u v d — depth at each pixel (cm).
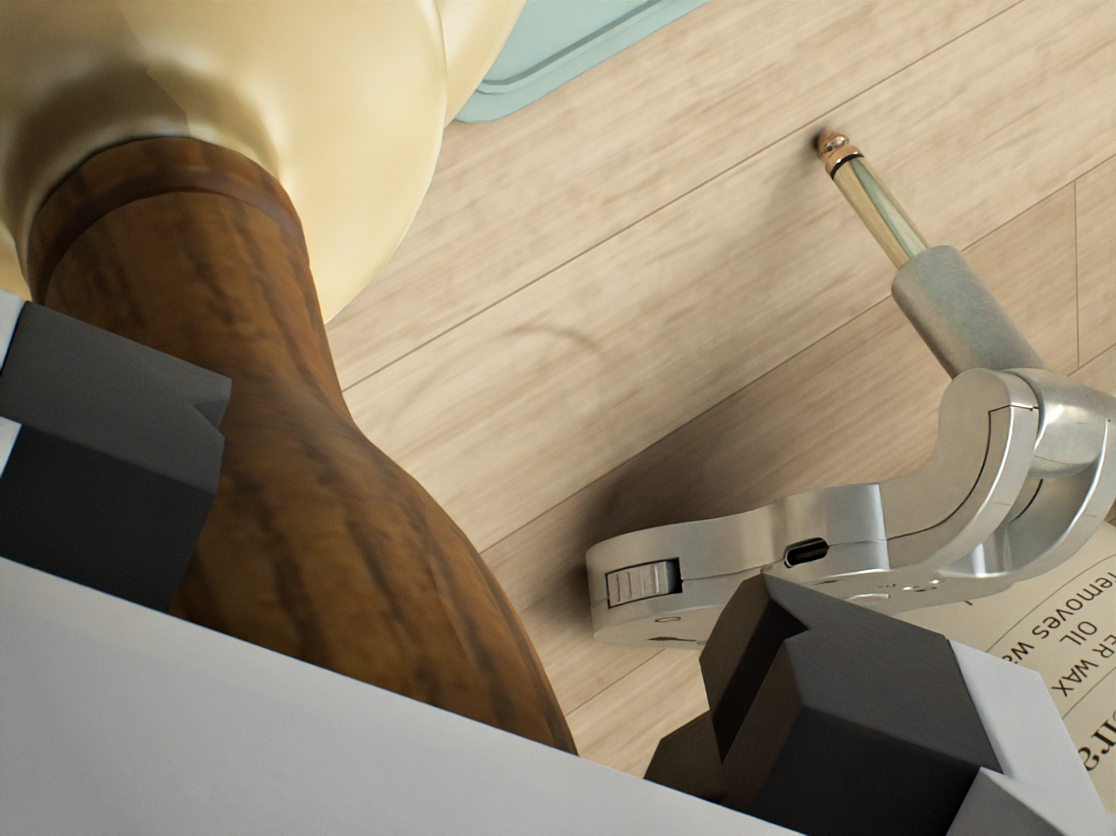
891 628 14.1
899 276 46.6
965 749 13.1
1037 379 44.7
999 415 44.0
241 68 19.8
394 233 21.5
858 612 14.1
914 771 12.9
